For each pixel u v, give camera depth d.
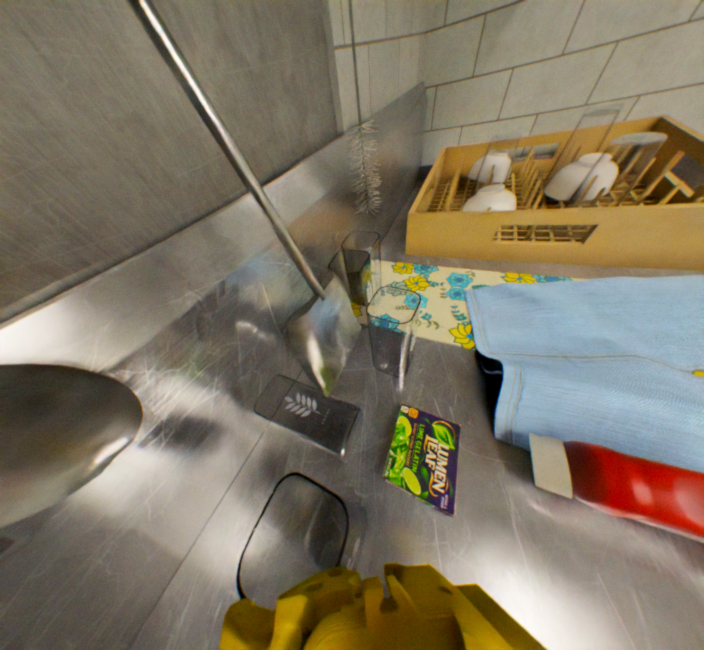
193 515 0.242
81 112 0.143
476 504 0.237
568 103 0.655
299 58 0.277
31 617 0.154
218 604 0.222
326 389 0.221
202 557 0.244
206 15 0.189
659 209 0.357
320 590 0.071
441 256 0.529
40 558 0.149
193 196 0.200
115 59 0.151
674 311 0.344
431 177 0.608
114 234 0.162
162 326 0.173
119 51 0.152
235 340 0.236
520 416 0.266
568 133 0.650
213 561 0.240
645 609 0.191
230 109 0.216
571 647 0.184
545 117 0.685
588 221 0.392
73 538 0.160
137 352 0.163
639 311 0.351
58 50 0.134
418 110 0.669
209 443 0.237
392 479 0.237
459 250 0.503
